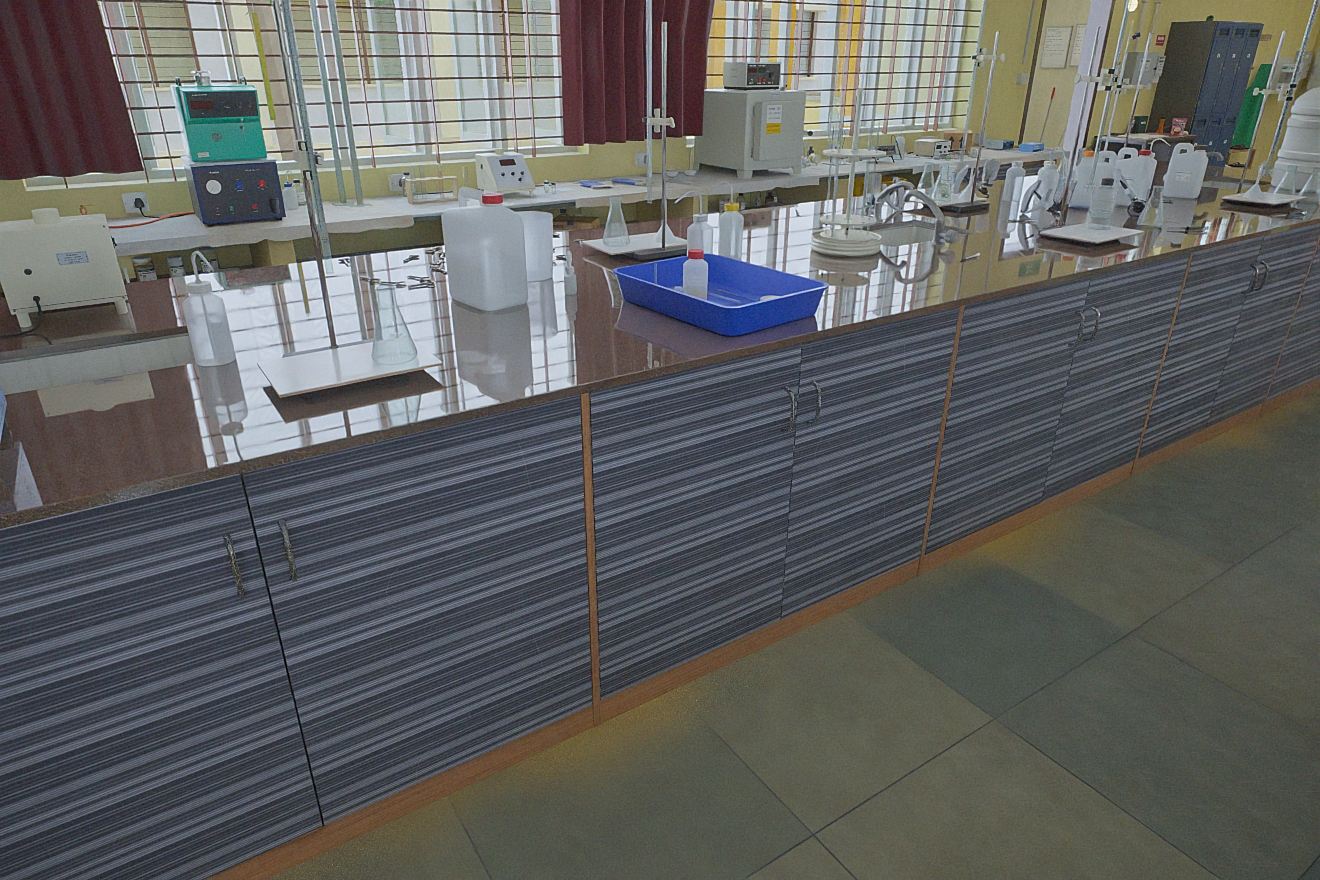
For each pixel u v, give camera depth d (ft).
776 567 7.054
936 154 21.223
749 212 10.894
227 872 5.109
